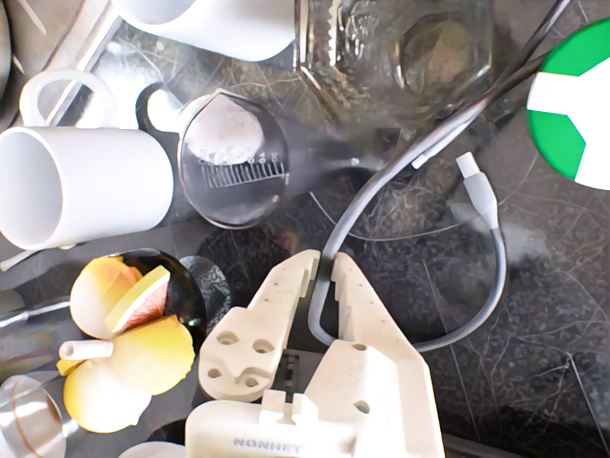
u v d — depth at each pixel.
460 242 0.300
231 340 0.141
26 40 0.447
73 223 0.318
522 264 0.287
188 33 0.267
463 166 0.286
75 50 0.414
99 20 0.397
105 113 0.383
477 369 0.306
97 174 0.326
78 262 0.450
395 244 0.318
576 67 0.198
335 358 0.137
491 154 0.286
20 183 0.358
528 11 0.269
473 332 0.304
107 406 0.297
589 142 0.199
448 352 0.313
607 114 0.195
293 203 0.346
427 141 0.208
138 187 0.357
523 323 0.291
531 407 0.295
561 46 0.199
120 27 0.393
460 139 0.293
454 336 0.303
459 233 0.300
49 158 0.372
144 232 0.410
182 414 0.419
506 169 0.284
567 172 0.204
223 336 0.141
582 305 0.276
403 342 0.164
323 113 0.328
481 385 0.306
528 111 0.208
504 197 0.286
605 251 0.268
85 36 0.407
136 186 0.355
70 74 0.348
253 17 0.282
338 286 0.198
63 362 0.311
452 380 0.314
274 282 0.183
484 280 0.297
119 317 0.284
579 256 0.274
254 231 0.364
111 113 0.382
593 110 0.197
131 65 0.393
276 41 0.317
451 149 0.296
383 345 0.160
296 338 0.360
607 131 0.196
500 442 0.306
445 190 0.300
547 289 0.283
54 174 0.381
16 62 0.454
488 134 0.286
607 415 0.278
